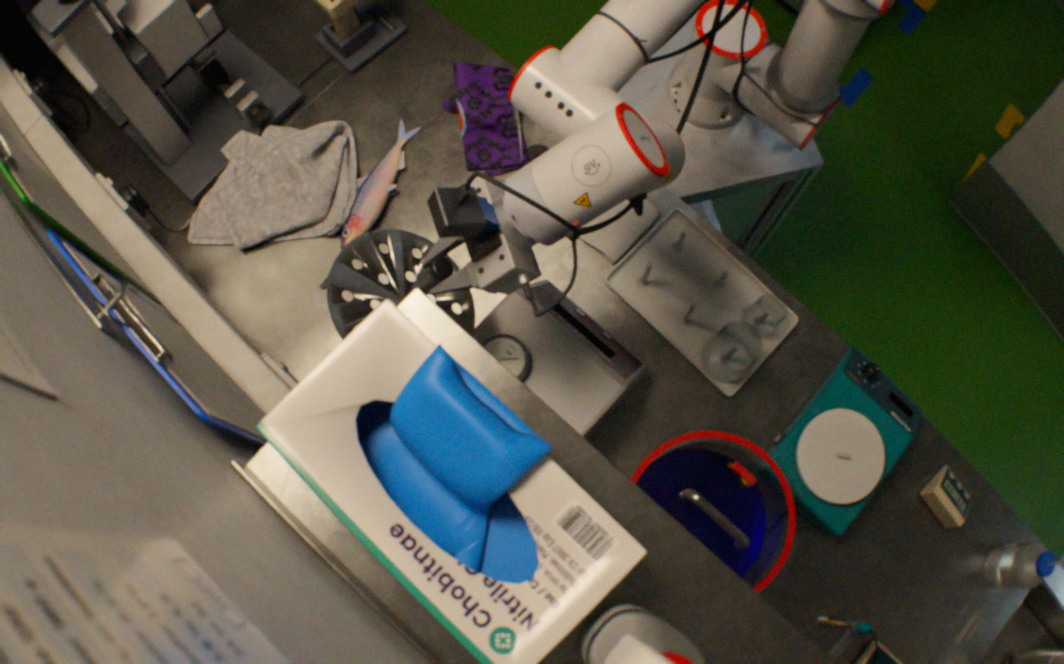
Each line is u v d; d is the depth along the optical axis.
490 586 0.527
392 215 1.321
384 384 0.558
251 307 1.291
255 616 0.347
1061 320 2.089
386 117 1.362
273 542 0.495
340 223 1.279
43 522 0.237
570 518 0.536
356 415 0.554
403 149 1.348
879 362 2.150
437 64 1.384
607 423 1.242
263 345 1.276
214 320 1.023
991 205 2.074
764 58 1.230
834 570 1.184
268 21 1.415
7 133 0.940
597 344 1.147
